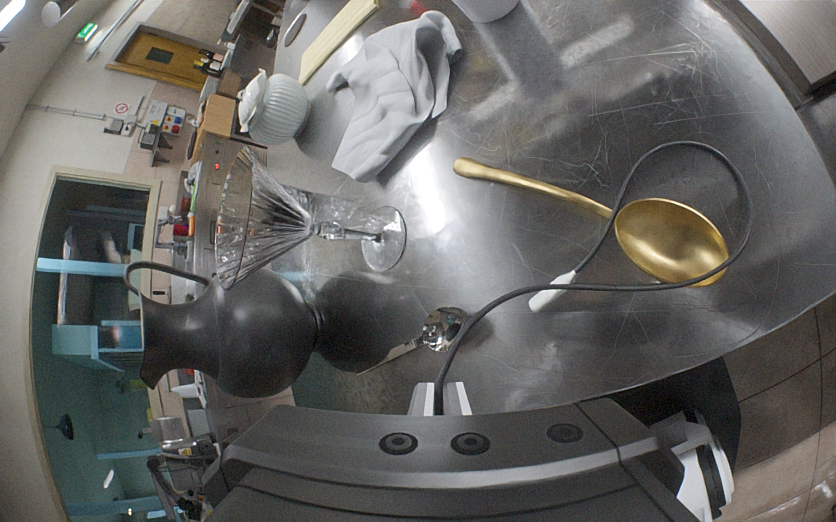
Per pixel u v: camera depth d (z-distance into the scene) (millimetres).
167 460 838
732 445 435
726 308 128
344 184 383
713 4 114
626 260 177
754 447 448
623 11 167
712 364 539
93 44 1077
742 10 91
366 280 340
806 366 372
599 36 184
